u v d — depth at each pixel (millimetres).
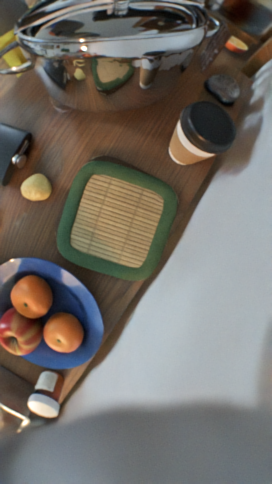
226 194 207
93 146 246
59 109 229
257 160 168
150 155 256
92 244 258
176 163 261
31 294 214
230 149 262
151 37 85
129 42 89
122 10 72
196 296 162
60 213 251
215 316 124
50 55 92
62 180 249
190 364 115
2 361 284
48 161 242
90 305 253
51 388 245
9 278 241
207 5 197
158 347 168
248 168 181
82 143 243
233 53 270
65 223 250
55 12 58
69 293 267
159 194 256
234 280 126
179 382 111
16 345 210
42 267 240
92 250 260
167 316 190
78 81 136
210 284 152
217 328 115
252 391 60
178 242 281
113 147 249
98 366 292
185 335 143
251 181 165
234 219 167
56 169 246
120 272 268
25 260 233
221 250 163
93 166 242
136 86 156
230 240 157
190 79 238
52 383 257
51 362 264
